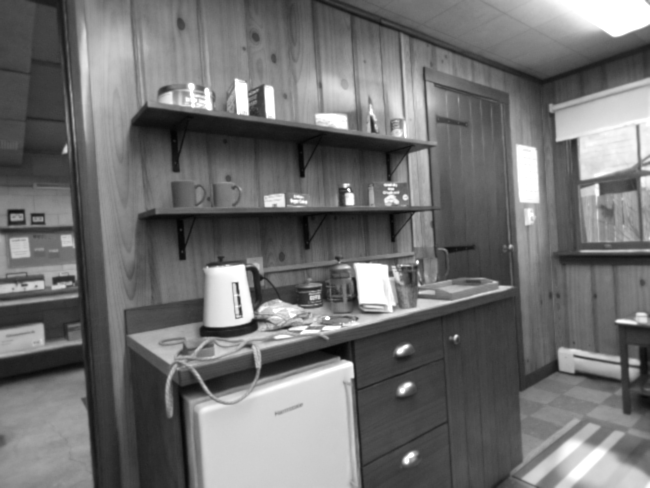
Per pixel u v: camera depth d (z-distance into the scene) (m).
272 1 1.740
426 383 1.464
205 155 1.541
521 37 2.452
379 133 1.967
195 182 1.384
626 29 2.281
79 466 2.267
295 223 1.780
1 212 4.107
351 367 1.229
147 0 1.429
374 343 1.314
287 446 1.085
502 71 2.875
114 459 1.314
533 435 2.275
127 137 1.378
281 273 1.729
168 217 1.378
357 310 1.511
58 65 2.389
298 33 1.818
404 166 2.221
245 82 1.446
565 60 2.845
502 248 2.813
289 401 1.093
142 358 1.208
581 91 3.006
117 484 1.317
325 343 1.167
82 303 1.322
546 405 2.640
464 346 1.610
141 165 1.403
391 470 1.345
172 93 1.303
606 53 2.772
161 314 1.408
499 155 2.826
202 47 1.547
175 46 1.484
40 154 4.317
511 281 2.875
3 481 2.166
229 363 0.988
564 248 3.149
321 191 1.871
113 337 1.335
